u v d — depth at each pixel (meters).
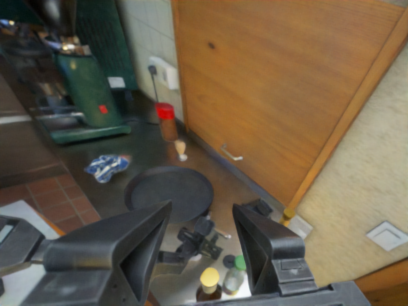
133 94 1.170
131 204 0.630
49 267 0.055
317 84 0.444
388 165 0.447
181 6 0.603
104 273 0.059
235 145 0.773
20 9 0.650
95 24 0.794
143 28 0.816
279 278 0.073
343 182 0.549
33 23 0.691
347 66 0.388
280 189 0.720
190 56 0.690
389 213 0.503
